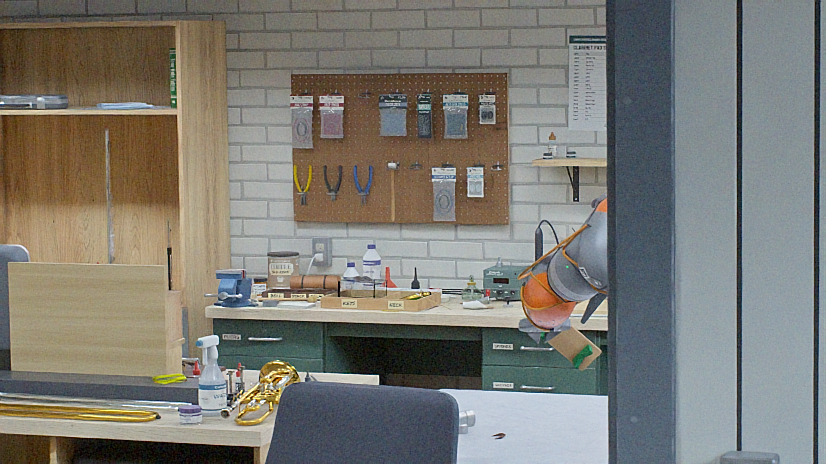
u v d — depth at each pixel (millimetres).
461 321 7428
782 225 2658
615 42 2689
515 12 8005
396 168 8180
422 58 8141
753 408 2692
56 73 8623
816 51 2626
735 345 2692
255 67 8368
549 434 5671
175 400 5665
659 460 2721
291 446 4474
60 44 8605
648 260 2701
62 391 5772
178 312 5992
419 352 8226
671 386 2706
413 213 8175
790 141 2645
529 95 8018
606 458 5340
